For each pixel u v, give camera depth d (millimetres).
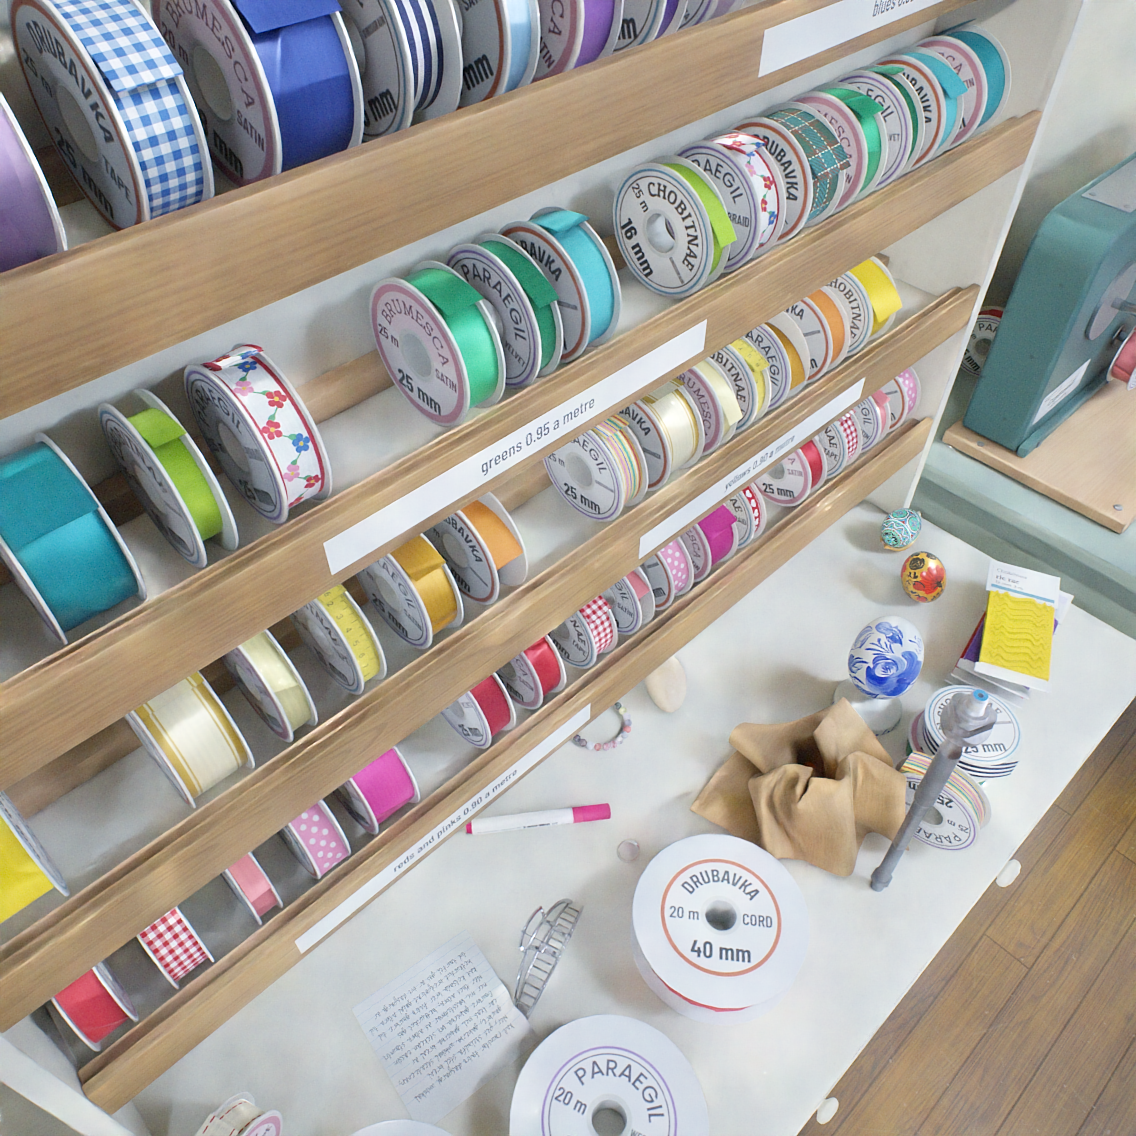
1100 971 1546
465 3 432
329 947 832
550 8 457
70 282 328
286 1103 749
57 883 513
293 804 593
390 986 809
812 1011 797
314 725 634
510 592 716
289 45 367
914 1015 1499
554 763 959
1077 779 1787
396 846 726
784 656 1052
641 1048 750
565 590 691
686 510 759
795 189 682
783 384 818
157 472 440
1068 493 1120
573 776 949
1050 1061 1454
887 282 875
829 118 709
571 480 756
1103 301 1053
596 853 893
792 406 839
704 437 758
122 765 613
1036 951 1568
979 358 1289
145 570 499
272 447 466
